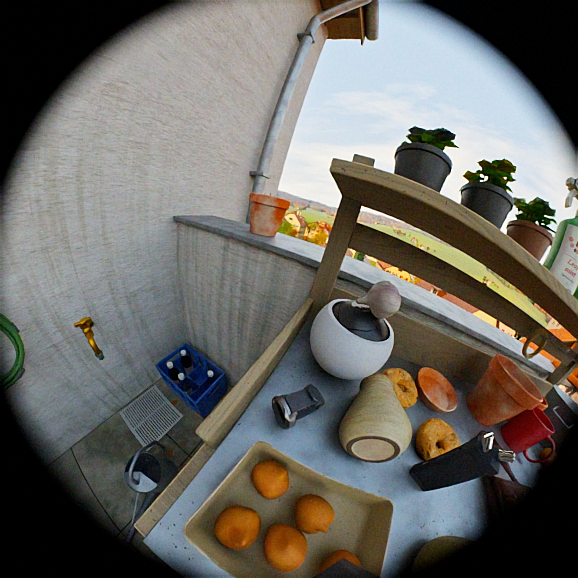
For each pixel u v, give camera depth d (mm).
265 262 488
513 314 194
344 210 292
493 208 114
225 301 621
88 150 158
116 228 358
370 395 167
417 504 66
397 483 97
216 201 766
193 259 627
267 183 1093
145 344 621
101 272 350
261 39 281
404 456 131
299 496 87
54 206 137
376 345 194
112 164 247
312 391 167
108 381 411
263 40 291
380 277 442
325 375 260
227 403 129
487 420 143
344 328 213
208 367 946
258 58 368
